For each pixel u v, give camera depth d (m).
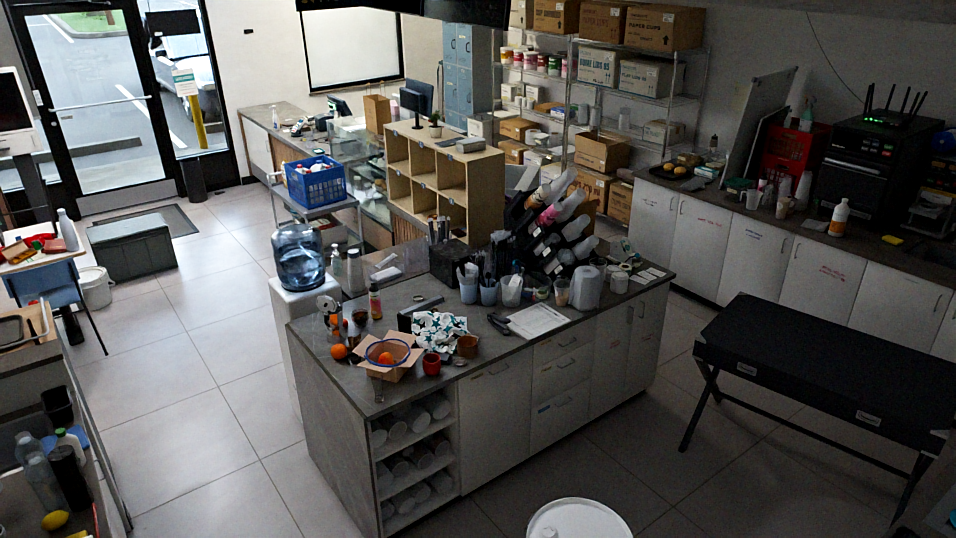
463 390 2.873
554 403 3.363
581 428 3.754
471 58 7.177
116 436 3.745
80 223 6.531
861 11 0.726
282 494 3.342
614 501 3.273
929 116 4.096
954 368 2.973
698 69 5.369
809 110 4.372
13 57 5.745
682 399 3.973
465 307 3.278
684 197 4.741
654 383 4.117
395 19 7.911
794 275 4.193
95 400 4.038
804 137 4.338
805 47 4.602
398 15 7.869
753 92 4.328
